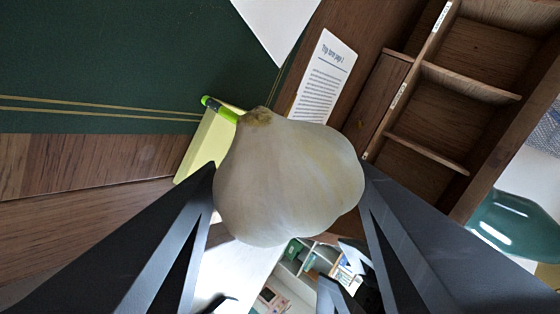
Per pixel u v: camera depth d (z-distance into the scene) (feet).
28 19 0.368
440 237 0.206
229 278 1.460
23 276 0.545
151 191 0.714
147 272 0.195
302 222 0.228
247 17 0.671
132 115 0.561
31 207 0.493
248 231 0.241
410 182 2.227
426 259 0.189
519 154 1.995
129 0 0.454
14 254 0.510
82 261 0.196
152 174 0.688
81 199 0.564
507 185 2.037
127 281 0.182
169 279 0.258
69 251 0.603
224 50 0.674
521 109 1.335
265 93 0.912
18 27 0.365
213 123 0.719
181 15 0.540
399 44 2.019
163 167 0.706
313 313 13.386
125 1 0.450
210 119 0.714
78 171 0.530
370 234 0.289
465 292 0.167
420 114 2.165
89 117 0.495
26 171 0.458
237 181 0.244
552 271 1.799
